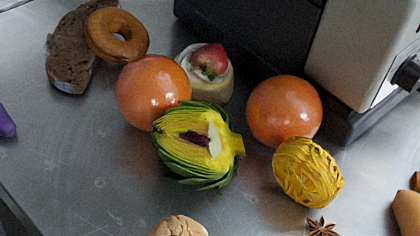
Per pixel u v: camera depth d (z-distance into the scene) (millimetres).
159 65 546
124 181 547
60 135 577
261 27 609
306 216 546
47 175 541
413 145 630
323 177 500
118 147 576
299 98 544
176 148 511
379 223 551
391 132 640
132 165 562
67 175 544
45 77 632
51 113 596
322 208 555
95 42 625
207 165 521
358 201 566
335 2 515
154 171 560
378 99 561
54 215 512
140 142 584
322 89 585
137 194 539
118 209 525
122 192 538
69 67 625
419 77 530
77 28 676
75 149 567
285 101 542
